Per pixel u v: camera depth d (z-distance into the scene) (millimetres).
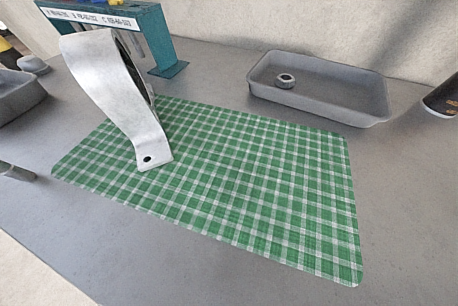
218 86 319
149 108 185
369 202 182
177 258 149
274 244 155
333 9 313
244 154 219
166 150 210
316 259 148
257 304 131
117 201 179
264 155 218
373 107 266
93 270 143
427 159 218
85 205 178
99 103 156
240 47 452
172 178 197
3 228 162
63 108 278
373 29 312
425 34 287
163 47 321
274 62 364
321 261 147
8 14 737
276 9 350
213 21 422
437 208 177
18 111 259
